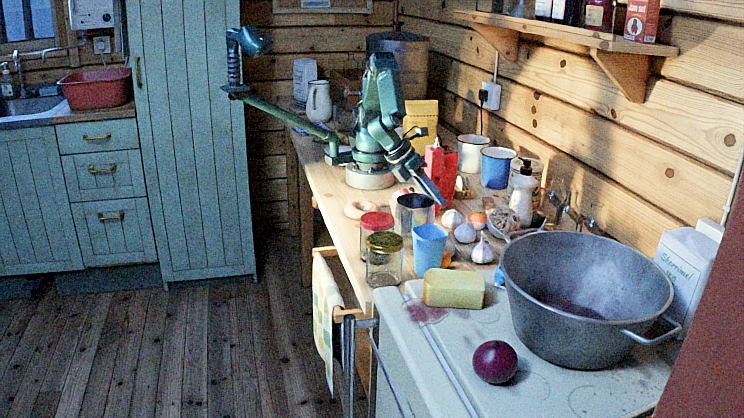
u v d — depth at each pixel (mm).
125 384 1774
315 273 1251
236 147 2152
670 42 950
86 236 2128
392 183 1513
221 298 2334
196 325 2137
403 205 1205
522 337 762
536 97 1484
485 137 1662
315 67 2478
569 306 869
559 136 1392
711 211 896
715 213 886
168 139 2064
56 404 1638
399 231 1157
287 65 2624
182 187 2164
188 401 1726
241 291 2396
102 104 1971
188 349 1989
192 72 1980
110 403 1677
